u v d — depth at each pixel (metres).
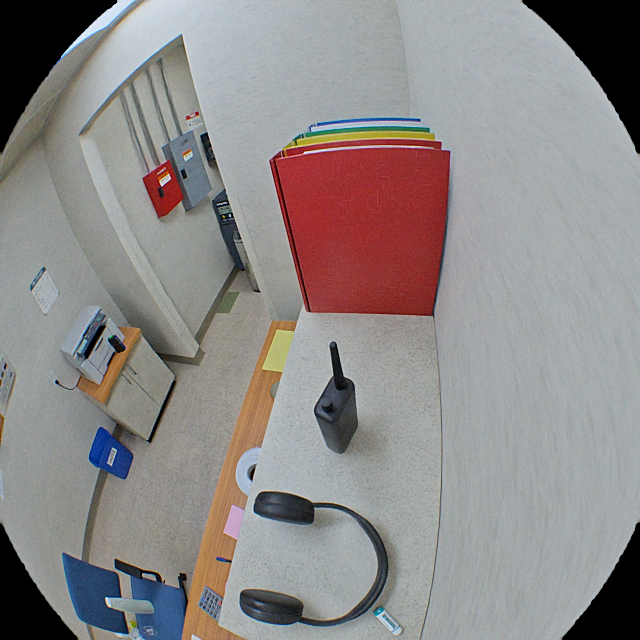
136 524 1.395
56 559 0.619
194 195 2.005
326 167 0.331
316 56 0.565
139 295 1.704
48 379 1.148
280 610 0.197
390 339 0.477
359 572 0.262
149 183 1.510
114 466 1.525
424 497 0.306
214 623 0.532
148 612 0.636
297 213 0.394
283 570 0.276
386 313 0.512
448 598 0.165
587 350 0.069
